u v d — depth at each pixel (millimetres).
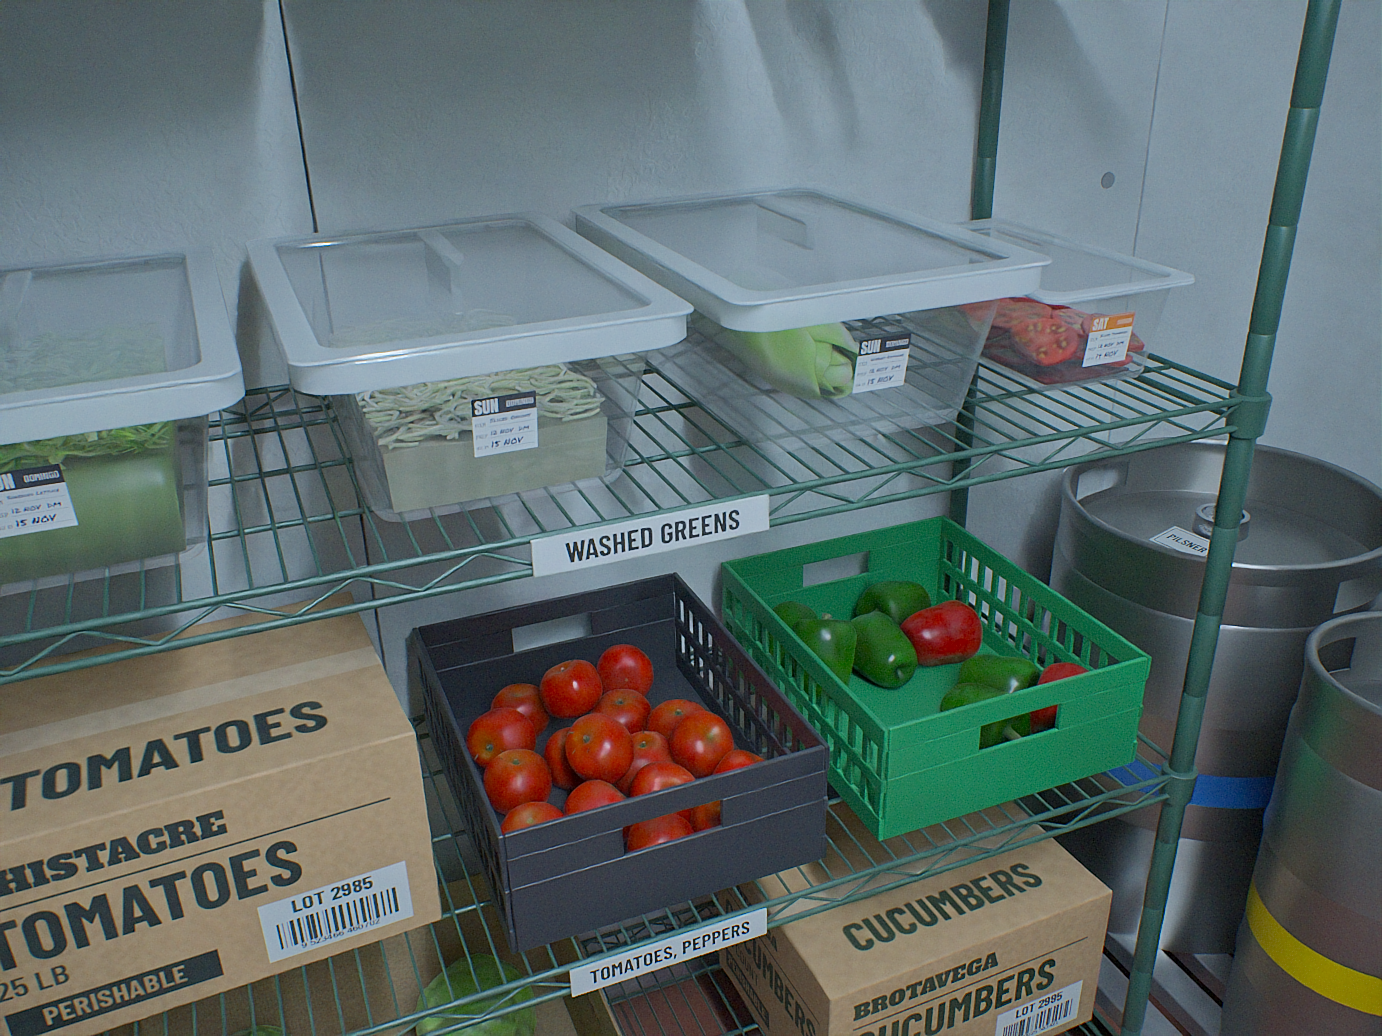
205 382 796
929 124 1443
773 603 1570
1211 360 1770
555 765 1304
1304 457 1646
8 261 1136
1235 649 1416
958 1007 1441
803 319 943
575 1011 1555
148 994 1054
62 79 1095
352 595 1403
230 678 1154
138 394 780
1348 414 1666
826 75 1370
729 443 1084
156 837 999
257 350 1254
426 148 1238
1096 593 1506
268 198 1200
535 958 1662
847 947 1410
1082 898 1471
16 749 1059
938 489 1046
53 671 817
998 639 1551
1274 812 1271
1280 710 1446
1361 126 1567
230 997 1496
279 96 1167
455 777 1276
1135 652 1307
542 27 1234
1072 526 1544
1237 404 1143
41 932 988
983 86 1425
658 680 1522
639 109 1305
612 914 1144
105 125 1122
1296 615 1392
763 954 1510
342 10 1158
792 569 1560
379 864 1104
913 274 984
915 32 1390
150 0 1096
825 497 1604
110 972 1029
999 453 1057
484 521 1429
